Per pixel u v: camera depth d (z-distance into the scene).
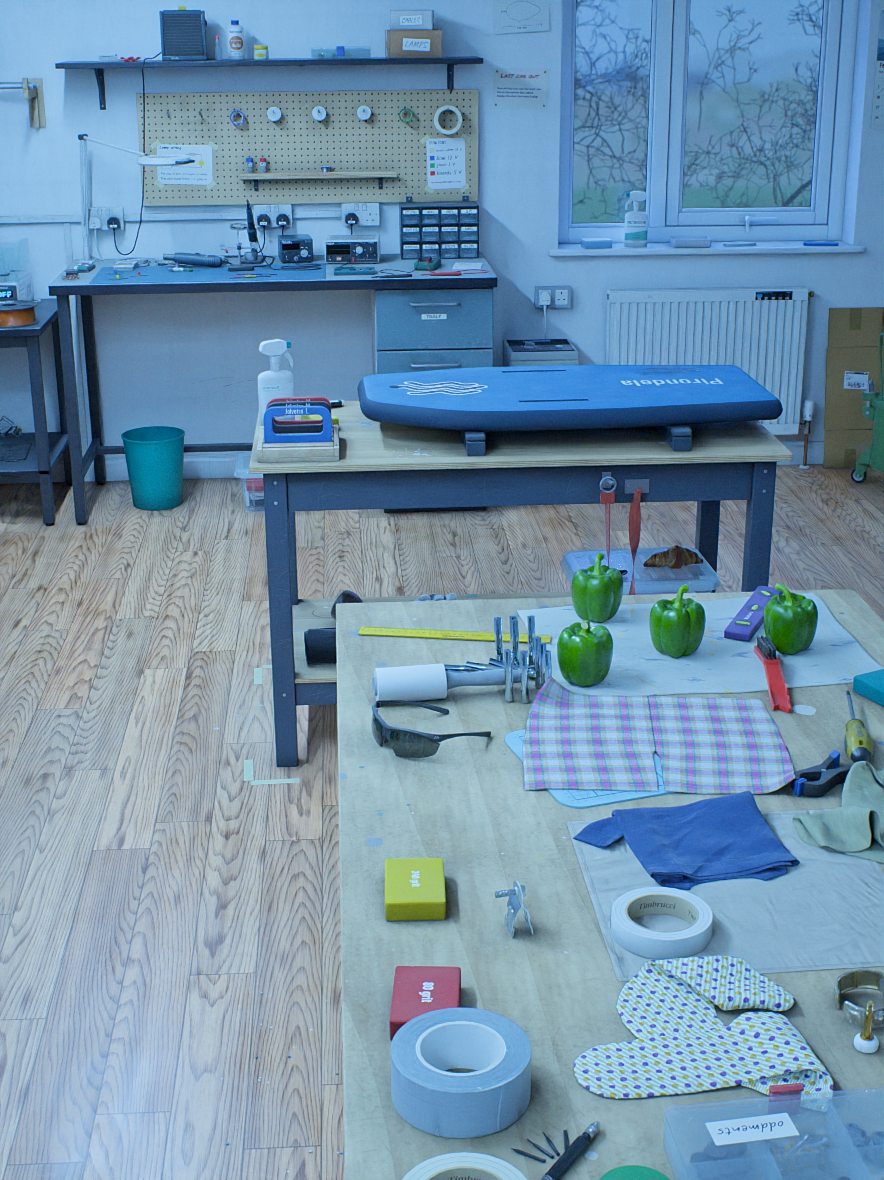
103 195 6.193
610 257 6.404
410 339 5.837
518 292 6.429
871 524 5.956
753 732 2.236
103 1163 2.681
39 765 4.103
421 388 4.048
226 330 6.406
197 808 3.879
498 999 1.643
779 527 5.928
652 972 1.677
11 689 4.563
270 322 6.406
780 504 6.201
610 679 2.419
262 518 6.073
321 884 3.539
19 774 4.055
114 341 6.392
